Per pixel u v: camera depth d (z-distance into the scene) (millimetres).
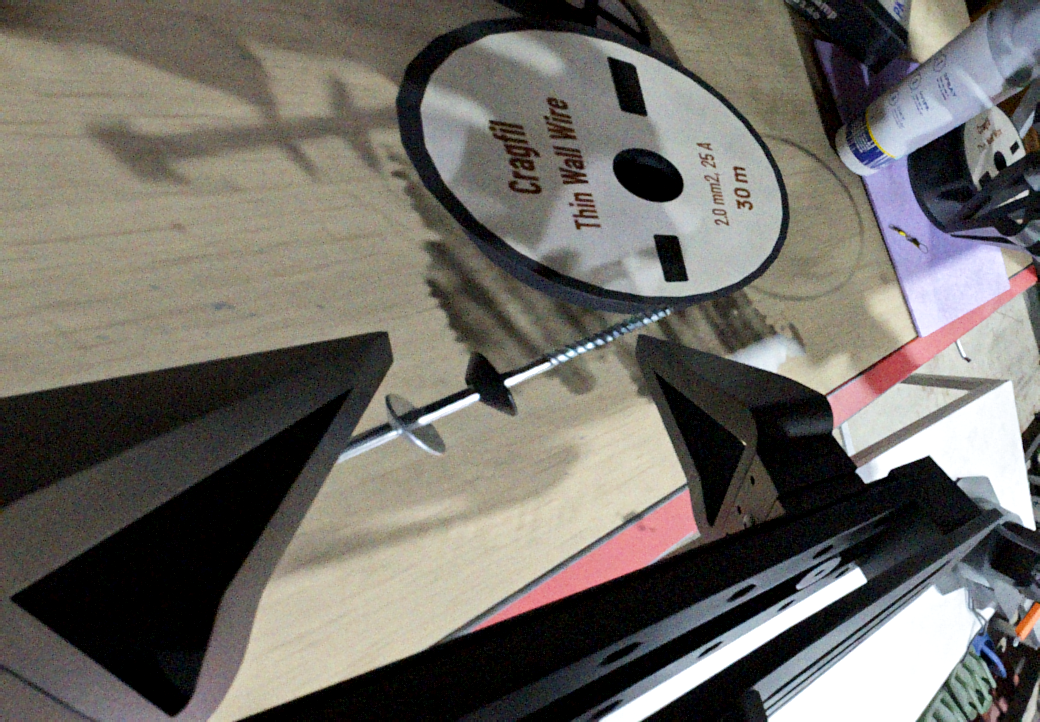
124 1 95
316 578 114
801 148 232
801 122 235
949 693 1395
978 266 367
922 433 540
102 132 93
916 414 1781
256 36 108
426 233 129
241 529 54
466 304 135
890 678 488
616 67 124
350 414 72
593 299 158
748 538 61
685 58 188
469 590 135
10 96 87
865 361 269
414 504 127
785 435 77
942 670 565
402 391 125
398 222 125
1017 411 2496
